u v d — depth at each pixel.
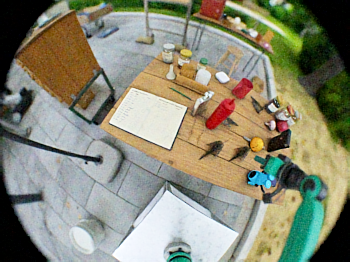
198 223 0.522
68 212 0.789
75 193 0.891
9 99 0.644
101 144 1.008
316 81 1.458
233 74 1.748
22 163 0.780
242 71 1.833
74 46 0.444
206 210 0.909
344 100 0.820
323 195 0.087
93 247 0.545
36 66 0.271
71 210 0.809
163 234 0.482
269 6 8.185
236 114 0.543
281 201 0.414
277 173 0.211
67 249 0.587
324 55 1.138
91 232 0.628
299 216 0.101
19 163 0.757
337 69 0.787
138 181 1.056
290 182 0.164
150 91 0.526
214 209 1.039
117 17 2.363
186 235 0.492
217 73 0.600
